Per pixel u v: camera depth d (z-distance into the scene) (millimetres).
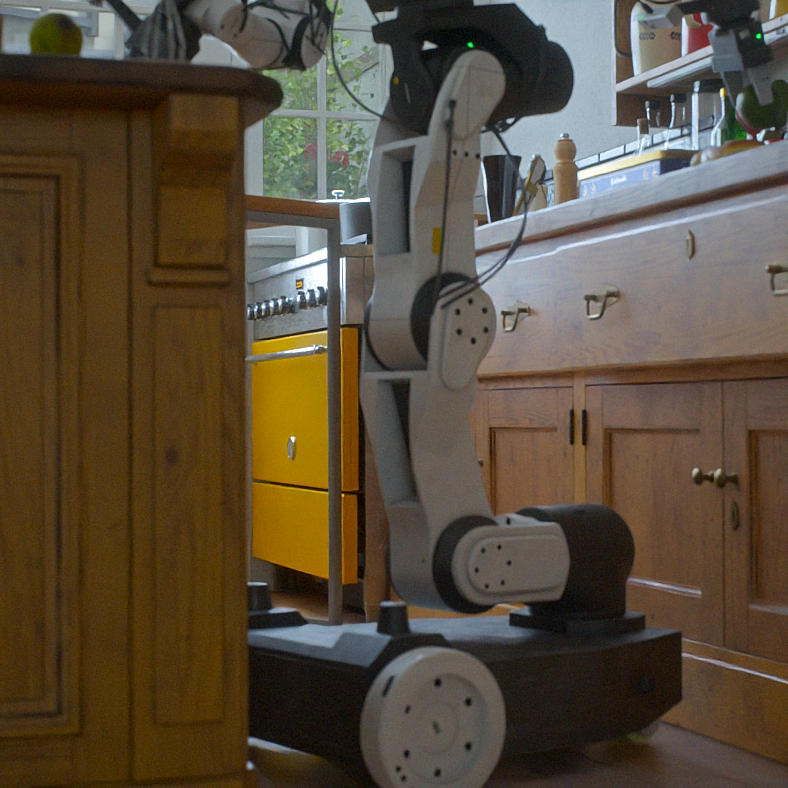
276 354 4573
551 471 3346
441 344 2486
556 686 2424
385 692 2196
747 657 2633
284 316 4710
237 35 2546
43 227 1874
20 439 1869
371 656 2259
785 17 3404
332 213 4070
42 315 1875
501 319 3489
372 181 2605
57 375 1872
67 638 1864
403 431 2608
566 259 3124
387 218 2600
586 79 4649
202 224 1874
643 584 2962
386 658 2260
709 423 2743
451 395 2500
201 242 1875
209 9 2500
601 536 2686
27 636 1869
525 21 2619
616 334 2932
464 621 2814
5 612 1862
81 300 1875
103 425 1884
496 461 3611
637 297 2859
